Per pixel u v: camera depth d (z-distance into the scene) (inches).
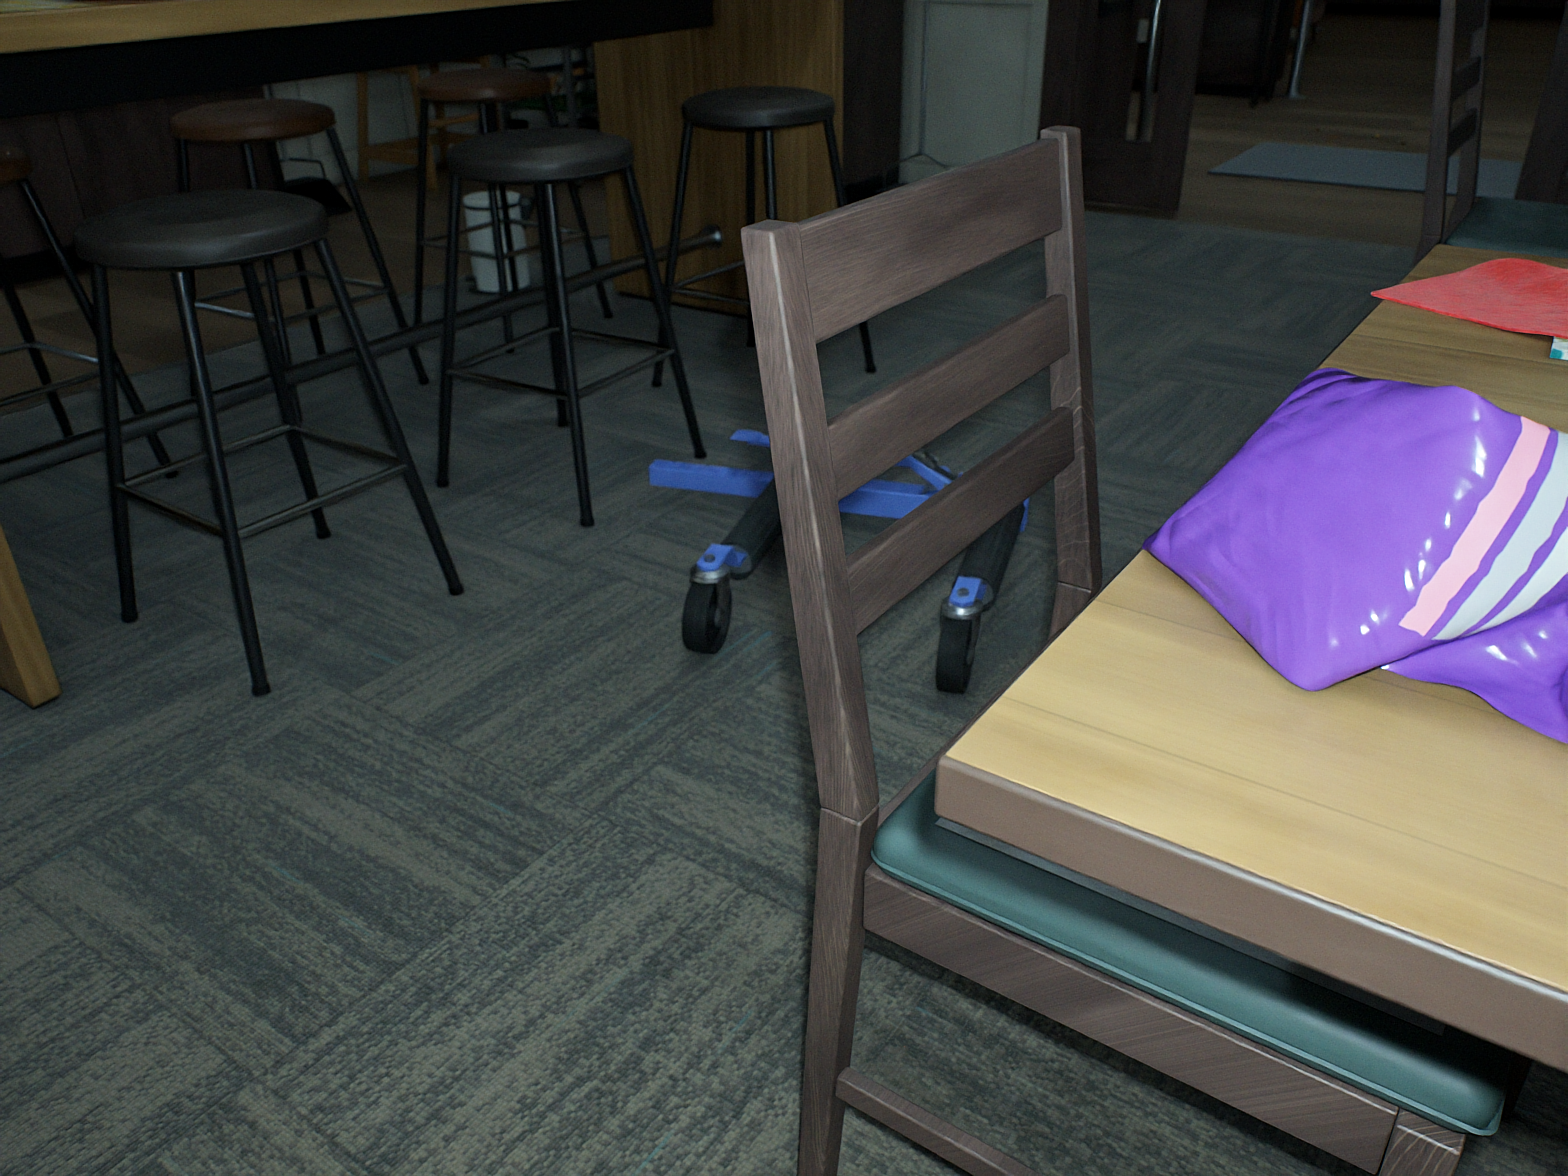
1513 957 13.90
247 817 62.74
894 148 189.82
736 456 102.84
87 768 66.63
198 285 154.32
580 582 84.04
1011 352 37.06
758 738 67.86
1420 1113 26.36
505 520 92.85
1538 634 18.60
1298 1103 28.39
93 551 89.61
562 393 88.81
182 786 65.09
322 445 106.75
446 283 91.18
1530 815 16.03
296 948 54.70
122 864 59.79
